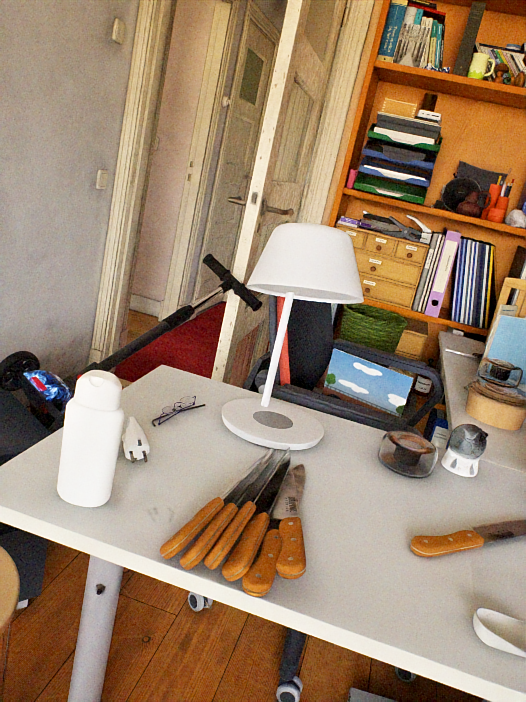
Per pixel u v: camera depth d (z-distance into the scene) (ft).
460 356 6.461
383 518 2.916
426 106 7.493
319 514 2.823
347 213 8.405
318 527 2.717
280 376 4.526
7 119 6.521
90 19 7.442
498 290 8.172
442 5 7.539
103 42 7.841
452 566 2.655
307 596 2.258
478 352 6.837
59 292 8.484
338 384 4.927
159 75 8.975
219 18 12.022
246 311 6.950
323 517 2.806
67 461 2.431
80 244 8.670
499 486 3.552
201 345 12.905
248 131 15.323
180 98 12.967
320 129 8.279
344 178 7.424
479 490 3.442
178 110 13.038
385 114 6.987
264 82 15.325
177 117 13.078
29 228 7.421
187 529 2.305
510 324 5.654
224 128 13.356
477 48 6.941
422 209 7.303
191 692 4.645
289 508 2.671
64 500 2.494
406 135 6.963
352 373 4.846
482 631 2.207
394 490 3.215
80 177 8.194
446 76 6.905
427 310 7.537
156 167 13.451
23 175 7.034
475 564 2.710
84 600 3.568
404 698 5.042
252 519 2.535
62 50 7.089
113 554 2.297
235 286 6.184
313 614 2.172
